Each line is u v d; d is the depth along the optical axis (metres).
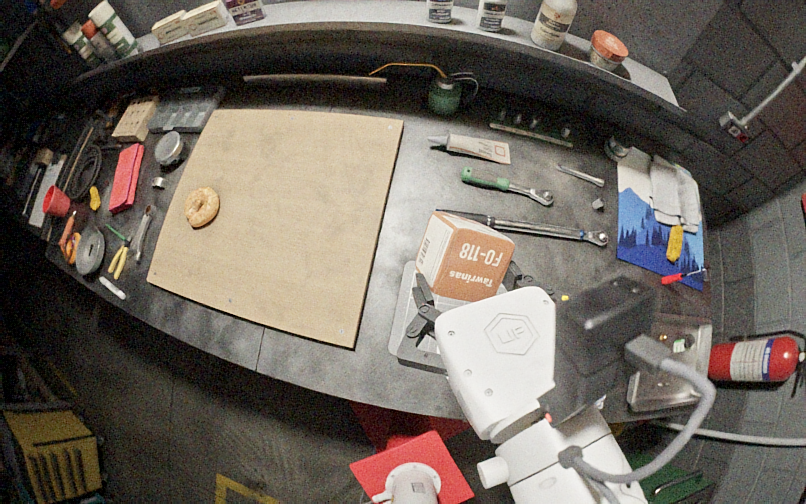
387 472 0.547
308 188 0.587
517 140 0.621
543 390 0.160
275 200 0.584
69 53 0.482
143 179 0.649
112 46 0.456
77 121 0.767
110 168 0.678
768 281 0.489
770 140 0.326
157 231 0.601
